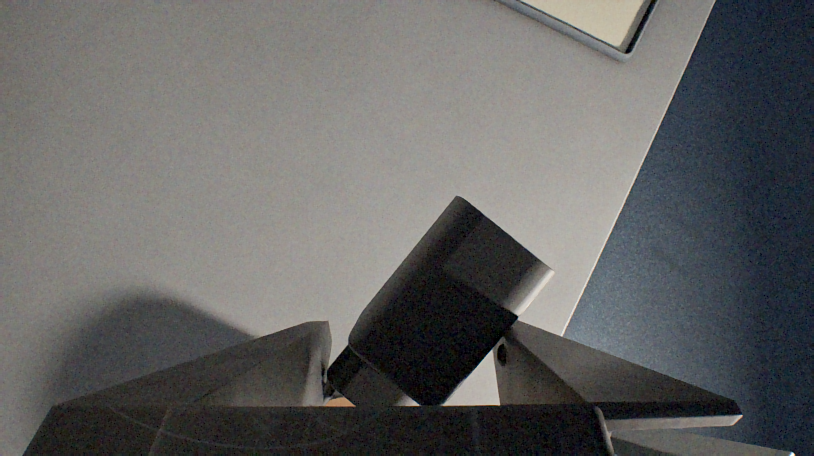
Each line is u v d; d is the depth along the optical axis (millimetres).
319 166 420
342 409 59
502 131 435
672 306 1253
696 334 1235
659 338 1229
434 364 134
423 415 59
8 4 457
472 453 55
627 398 65
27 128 421
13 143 417
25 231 395
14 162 412
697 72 1458
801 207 1344
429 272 133
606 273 1273
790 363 1221
